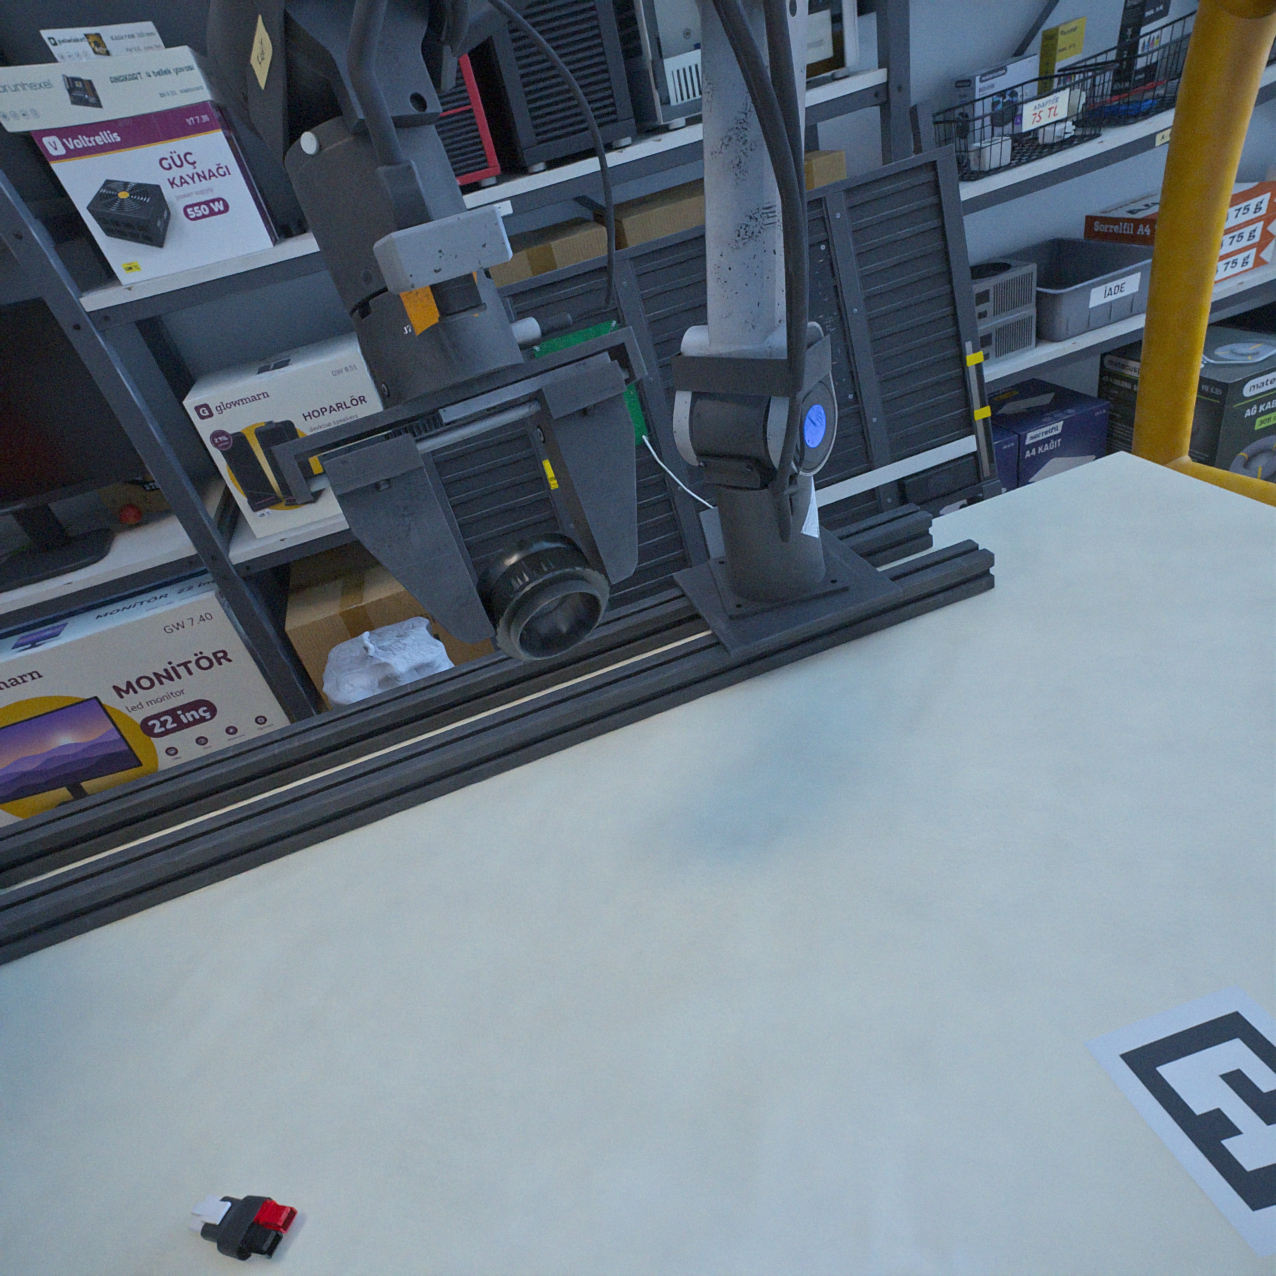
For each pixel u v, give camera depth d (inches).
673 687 23.54
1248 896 15.59
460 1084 16.00
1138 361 76.05
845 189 57.74
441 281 10.62
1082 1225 12.27
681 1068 15.25
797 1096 14.42
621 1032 16.07
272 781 24.70
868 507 64.64
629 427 14.17
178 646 64.83
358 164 11.90
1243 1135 12.79
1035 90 79.01
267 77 11.81
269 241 54.94
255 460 60.64
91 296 52.50
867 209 58.71
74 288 52.59
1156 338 52.86
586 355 13.79
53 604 60.19
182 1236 15.09
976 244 84.18
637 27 57.18
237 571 62.53
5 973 21.31
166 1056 18.12
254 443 60.10
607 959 17.44
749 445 21.57
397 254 10.30
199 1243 14.92
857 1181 13.22
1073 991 14.84
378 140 10.36
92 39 50.30
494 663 25.70
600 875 19.29
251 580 73.87
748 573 23.80
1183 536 24.88
